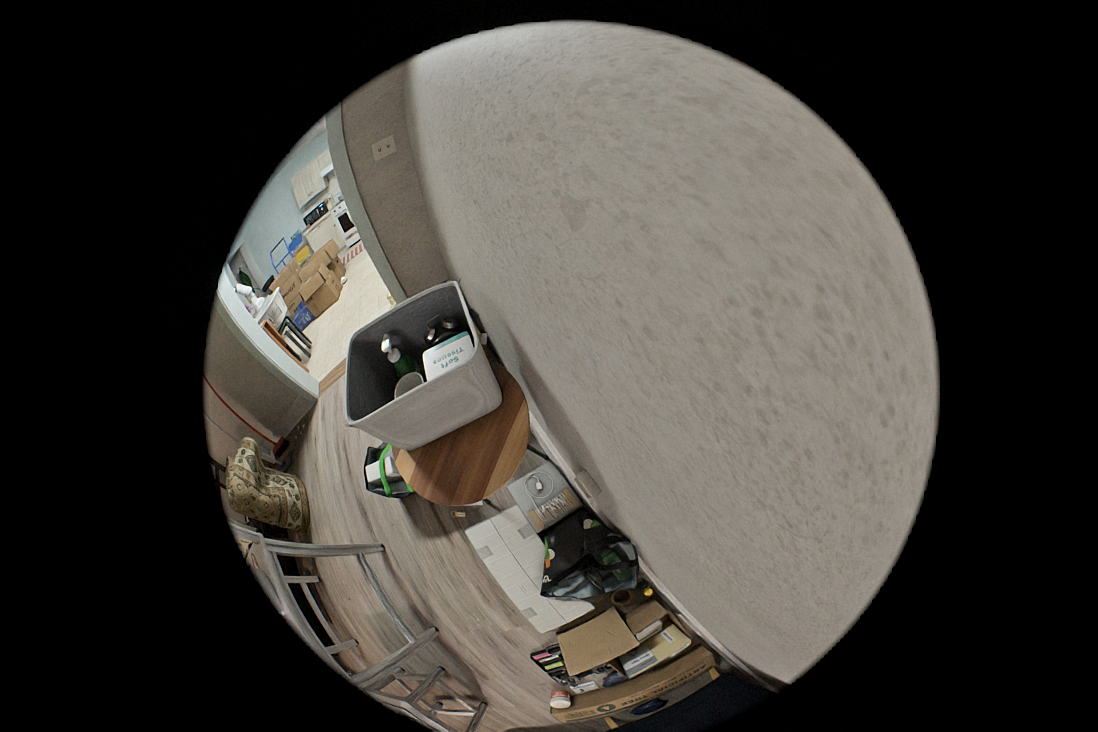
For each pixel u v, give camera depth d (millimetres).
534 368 475
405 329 460
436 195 469
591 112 59
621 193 91
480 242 340
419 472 453
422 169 475
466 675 438
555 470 948
